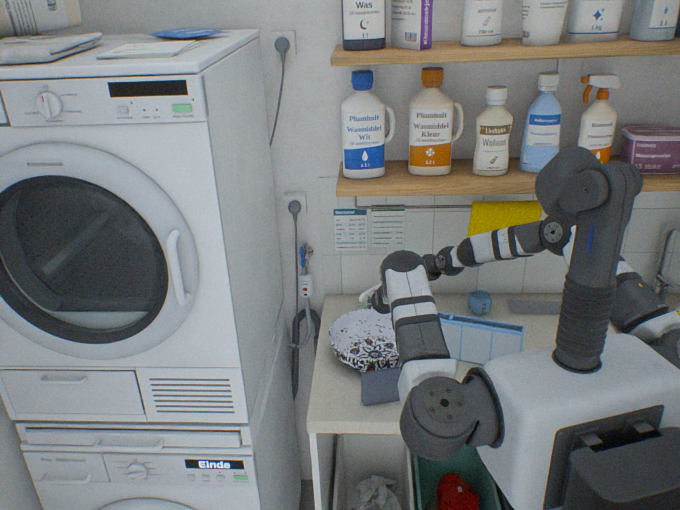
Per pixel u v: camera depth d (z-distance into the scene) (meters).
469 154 1.721
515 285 1.898
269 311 1.645
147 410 1.368
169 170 1.092
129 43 1.256
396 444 2.048
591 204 0.722
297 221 1.856
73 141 1.080
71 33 1.643
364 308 1.718
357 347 1.673
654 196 1.732
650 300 0.963
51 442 1.429
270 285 1.664
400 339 0.926
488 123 1.509
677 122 1.639
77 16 1.375
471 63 1.606
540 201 0.797
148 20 1.614
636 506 0.703
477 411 0.823
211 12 1.593
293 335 2.016
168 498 1.496
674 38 1.416
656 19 1.360
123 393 1.346
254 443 1.428
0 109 1.058
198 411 1.358
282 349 1.865
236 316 1.257
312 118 1.705
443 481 2.006
